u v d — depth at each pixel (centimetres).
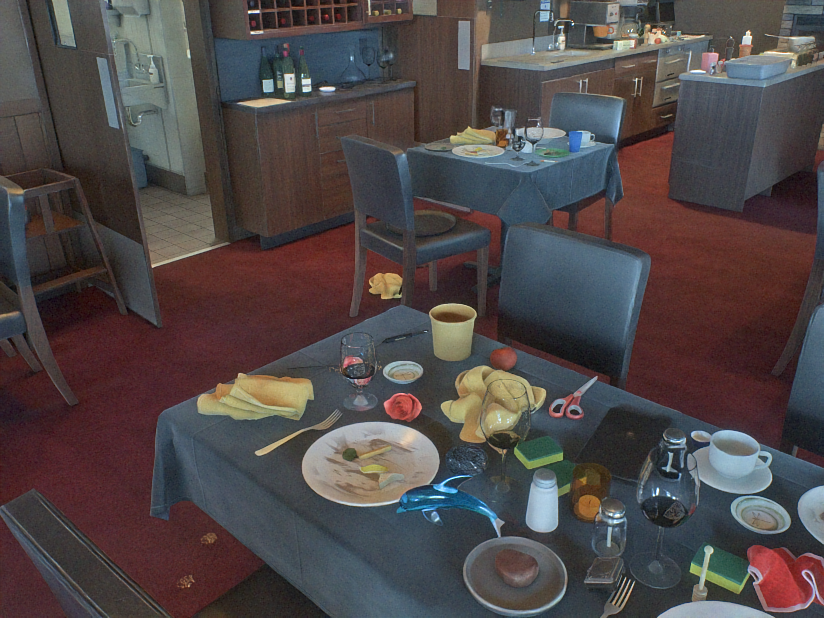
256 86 471.7
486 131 406.0
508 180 355.7
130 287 385.7
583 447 151.8
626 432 155.8
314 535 135.6
